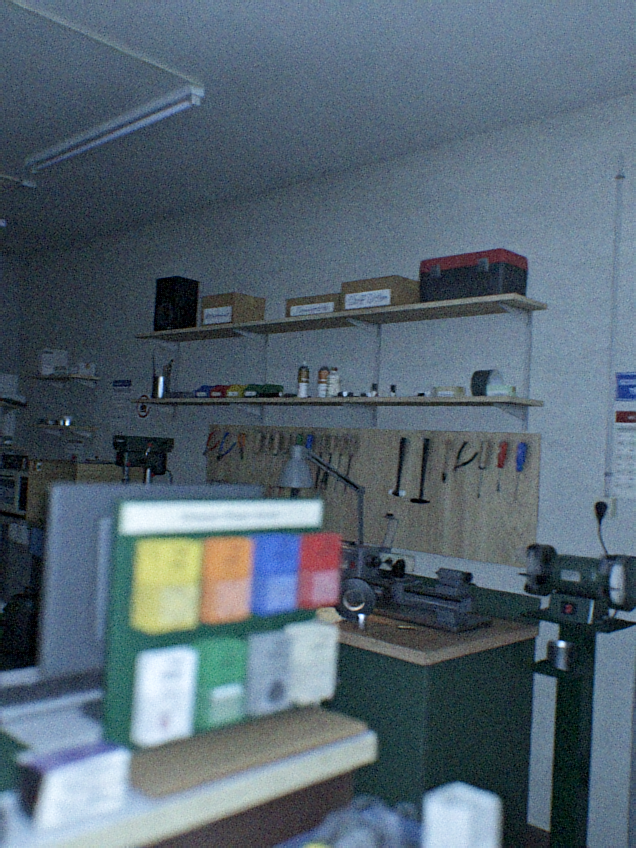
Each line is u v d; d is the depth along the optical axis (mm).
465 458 3204
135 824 981
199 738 1196
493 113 3064
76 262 5496
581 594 2586
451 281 3060
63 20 2539
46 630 1212
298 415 3908
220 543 1152
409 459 3398
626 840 2697
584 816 2583
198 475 4424
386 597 2985
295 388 3933
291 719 1301
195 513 1199
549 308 3012
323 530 3718
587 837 2603
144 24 2539
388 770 2564
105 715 1100
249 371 4179
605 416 2836
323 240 3859
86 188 4263
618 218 2825
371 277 3634
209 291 4452
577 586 2573
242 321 3981
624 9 2310
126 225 4968
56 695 1356
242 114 3198
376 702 2613
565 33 2459
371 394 3338
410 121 3180
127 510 1116
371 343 3611
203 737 1201
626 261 2816
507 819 2840
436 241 3393
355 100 3014
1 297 5910
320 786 1259
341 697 2719
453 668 2587
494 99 2943
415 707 2505
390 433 3477
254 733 1229
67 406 5466
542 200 3058
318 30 2521
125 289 5048
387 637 2644
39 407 5743
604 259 2872
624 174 2839
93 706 1324
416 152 3496
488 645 2717
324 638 1310
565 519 2918
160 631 1159
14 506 5014
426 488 3328
